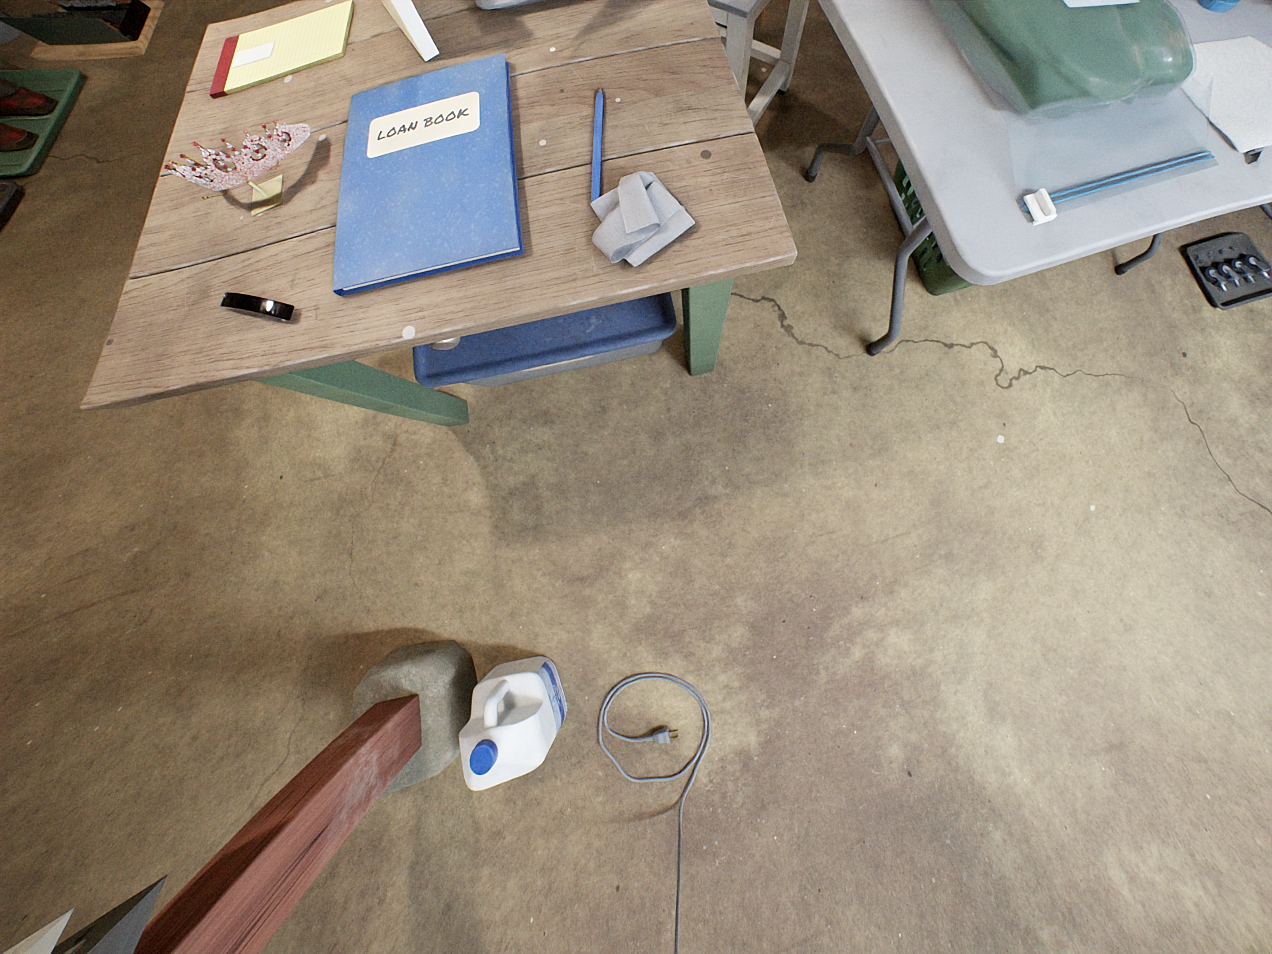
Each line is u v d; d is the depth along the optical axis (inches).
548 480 42.28
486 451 43.03
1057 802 32.57
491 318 17.08
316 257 17.82
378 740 26.47
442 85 20.26
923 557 39.87
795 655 36.81
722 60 21.60
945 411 44.92
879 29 23.77
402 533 39.78
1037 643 36.46
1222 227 53.46
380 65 21.63
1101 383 45.70
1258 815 33.27
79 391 43.44
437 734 30.14
